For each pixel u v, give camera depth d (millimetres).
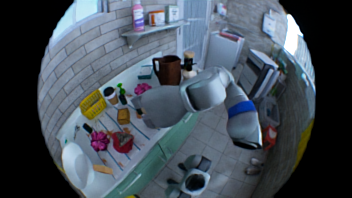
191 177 318
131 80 659
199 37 1381
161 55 897
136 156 341
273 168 579
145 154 352
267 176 579
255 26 1653
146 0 467
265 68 1049
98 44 408
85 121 421
